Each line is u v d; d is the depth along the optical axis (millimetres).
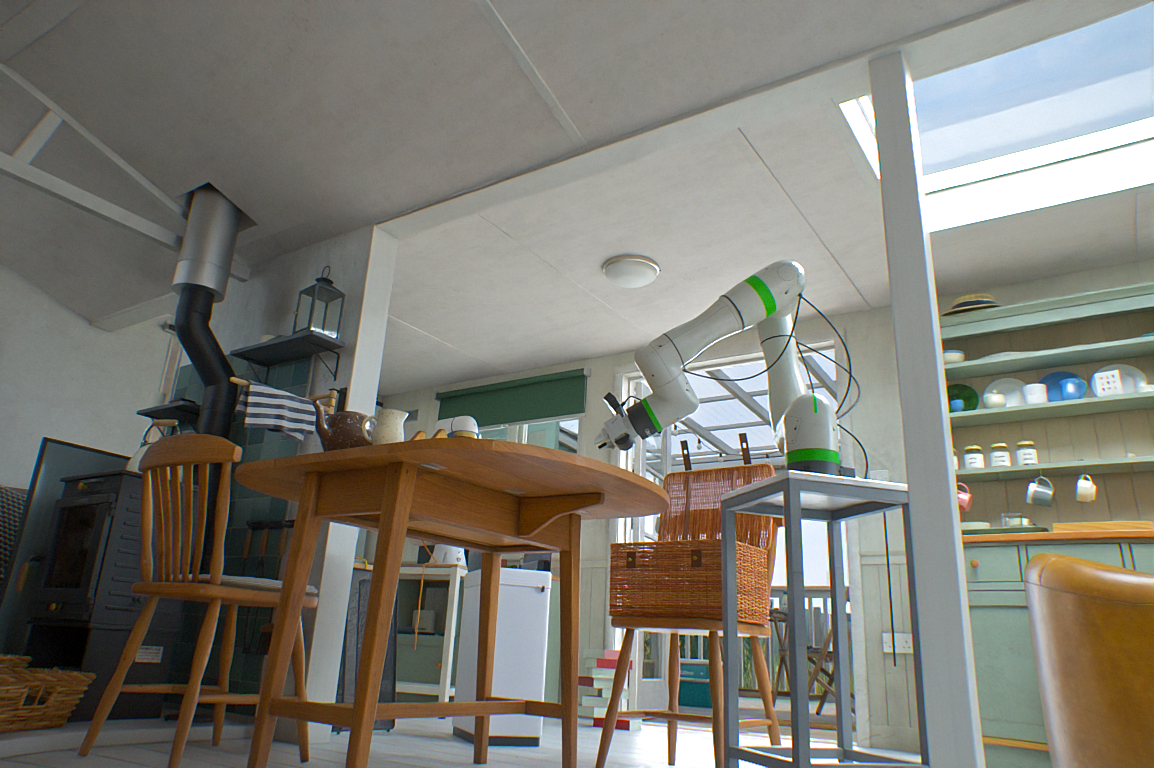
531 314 4540
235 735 2610
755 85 2343
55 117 3031
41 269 4093
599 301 4302
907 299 1925
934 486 1765
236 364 3420
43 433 4165
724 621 2091
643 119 2527
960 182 3410
